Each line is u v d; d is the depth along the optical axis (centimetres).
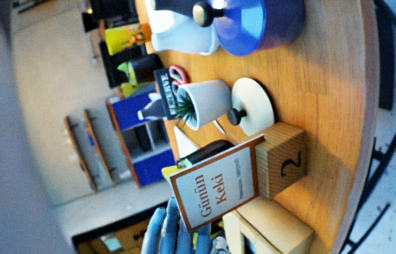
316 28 16.0
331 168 19.9
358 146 16.0
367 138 16.1
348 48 13.9
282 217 28.4
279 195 30.4
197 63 40.4
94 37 272.0
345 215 19.5
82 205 307.4
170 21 42.5
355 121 15.7
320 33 15.9
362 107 14.6
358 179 17.9
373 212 78.4
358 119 15.3
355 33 12.6
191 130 56.6
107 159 331.7
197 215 21.0
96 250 520.6
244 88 27.9
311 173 23.0
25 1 203.9
